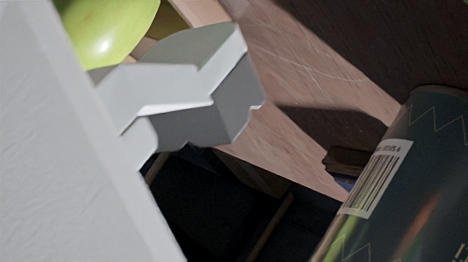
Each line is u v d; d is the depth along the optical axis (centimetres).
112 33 44.9
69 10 43.6
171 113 16.0
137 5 45.4
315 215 349.6
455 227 37.7
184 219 377.2
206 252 341.2
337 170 56.2
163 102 14.2
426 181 38.4
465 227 37.7
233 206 369.3
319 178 66.1
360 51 42.8
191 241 333.4
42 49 11.1
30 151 10.8
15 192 10.6
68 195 11.2
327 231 40.7
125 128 13.4
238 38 16.2
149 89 13.9
